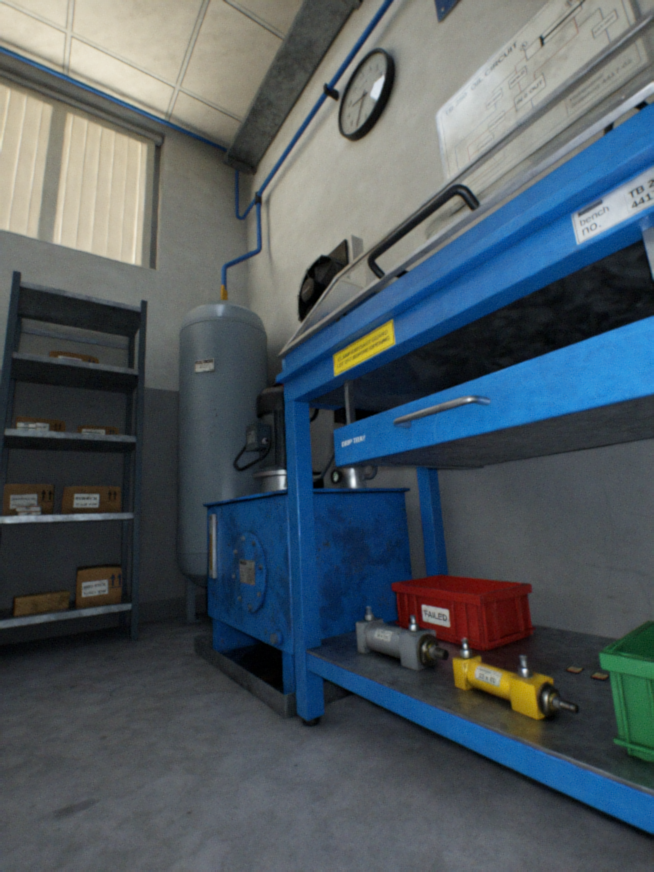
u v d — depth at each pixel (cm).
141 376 202.1
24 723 103.4
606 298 59.0
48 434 175.5
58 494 203.0
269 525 122.9
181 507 201.6
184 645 167.8
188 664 144.2
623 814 43.8
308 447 109.6
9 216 217.7
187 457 202.9
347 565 122.7
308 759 82.4
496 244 59.2
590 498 100.5
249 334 218.7
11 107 227.4
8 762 85.3
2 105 225.0
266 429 163.9
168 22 218.3
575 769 48.2
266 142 271.7
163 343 248.1
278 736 92.1
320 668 92.7
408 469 151.8
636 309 60.1
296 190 239.3
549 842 57.3
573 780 48.3
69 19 213.3
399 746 85.2
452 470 135.5
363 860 56.5
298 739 90.4
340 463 89.4
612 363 47.1
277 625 115.2
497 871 53.2
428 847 58.1
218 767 81.1
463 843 58.4
